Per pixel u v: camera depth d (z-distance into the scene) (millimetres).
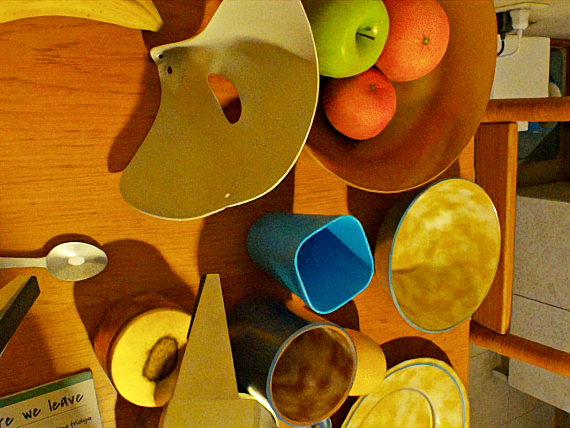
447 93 526
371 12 420
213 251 469
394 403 599
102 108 408
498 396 1923
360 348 502
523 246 1695
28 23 376
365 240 423
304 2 426
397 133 522
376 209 555
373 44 439
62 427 419
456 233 586
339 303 420
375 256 524
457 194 554
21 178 386
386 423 596
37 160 390
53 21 383
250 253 475
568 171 1926
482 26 506
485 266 571
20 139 383
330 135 489
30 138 386
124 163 422
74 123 400
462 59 521
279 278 438
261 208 488
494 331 797
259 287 497
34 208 393
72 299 415
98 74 404
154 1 417
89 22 396
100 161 412
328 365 468
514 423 1995
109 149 415
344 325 554
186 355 148
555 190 1751
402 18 454
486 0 496
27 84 380
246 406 126
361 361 496
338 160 471
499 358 1879
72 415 422
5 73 373
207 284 183
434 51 466
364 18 420
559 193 1694
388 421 598
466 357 657
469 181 527
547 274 1635
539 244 1646
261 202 487
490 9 498
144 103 424
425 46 461
